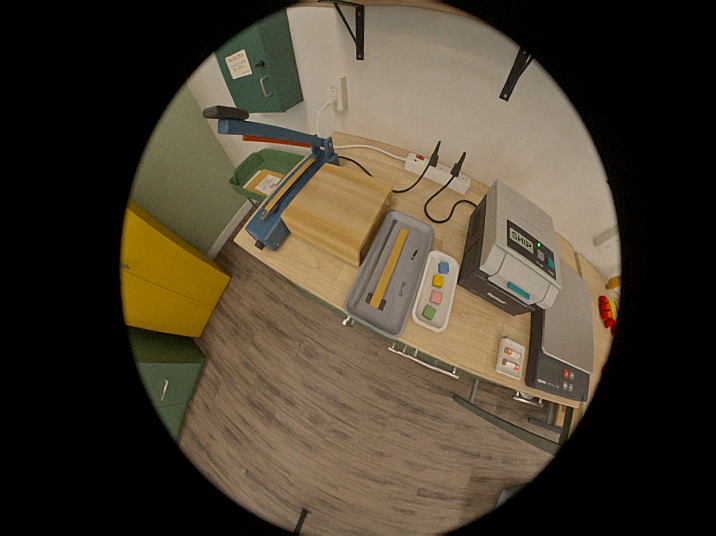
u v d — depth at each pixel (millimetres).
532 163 353
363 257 378
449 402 966
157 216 696
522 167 383
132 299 453
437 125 434
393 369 1062
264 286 1259
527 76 196
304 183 391
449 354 301
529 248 234
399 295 337
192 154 791
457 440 851
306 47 334
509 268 240
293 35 298
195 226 1049
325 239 327
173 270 713
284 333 1128
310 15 240
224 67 319
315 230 320
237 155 1034
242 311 1168
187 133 678
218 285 1131
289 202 365
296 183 391
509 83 234
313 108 544
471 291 341
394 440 871
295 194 376
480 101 314
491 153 413
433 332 318
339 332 1151
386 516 621
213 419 804
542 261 225
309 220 330
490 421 576
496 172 451
